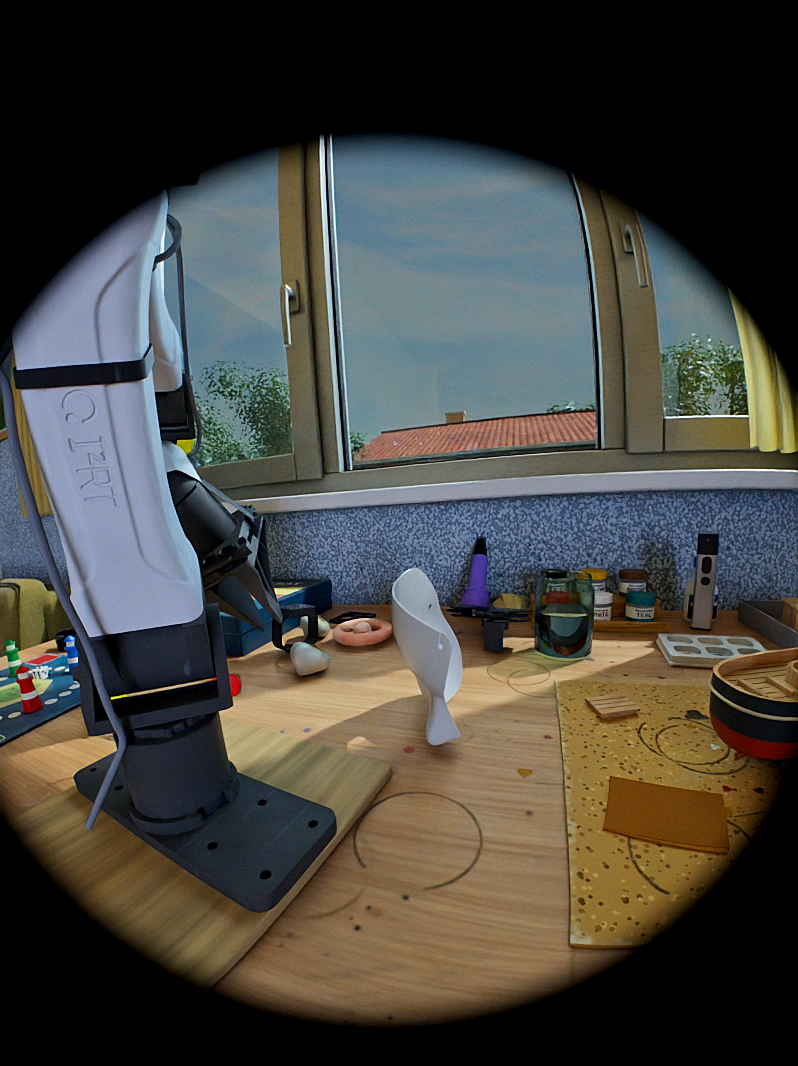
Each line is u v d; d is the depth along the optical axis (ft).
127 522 0.536
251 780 0.839
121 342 0.411
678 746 0.905
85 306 0.367
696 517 1.967
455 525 2.401
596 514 2.136
